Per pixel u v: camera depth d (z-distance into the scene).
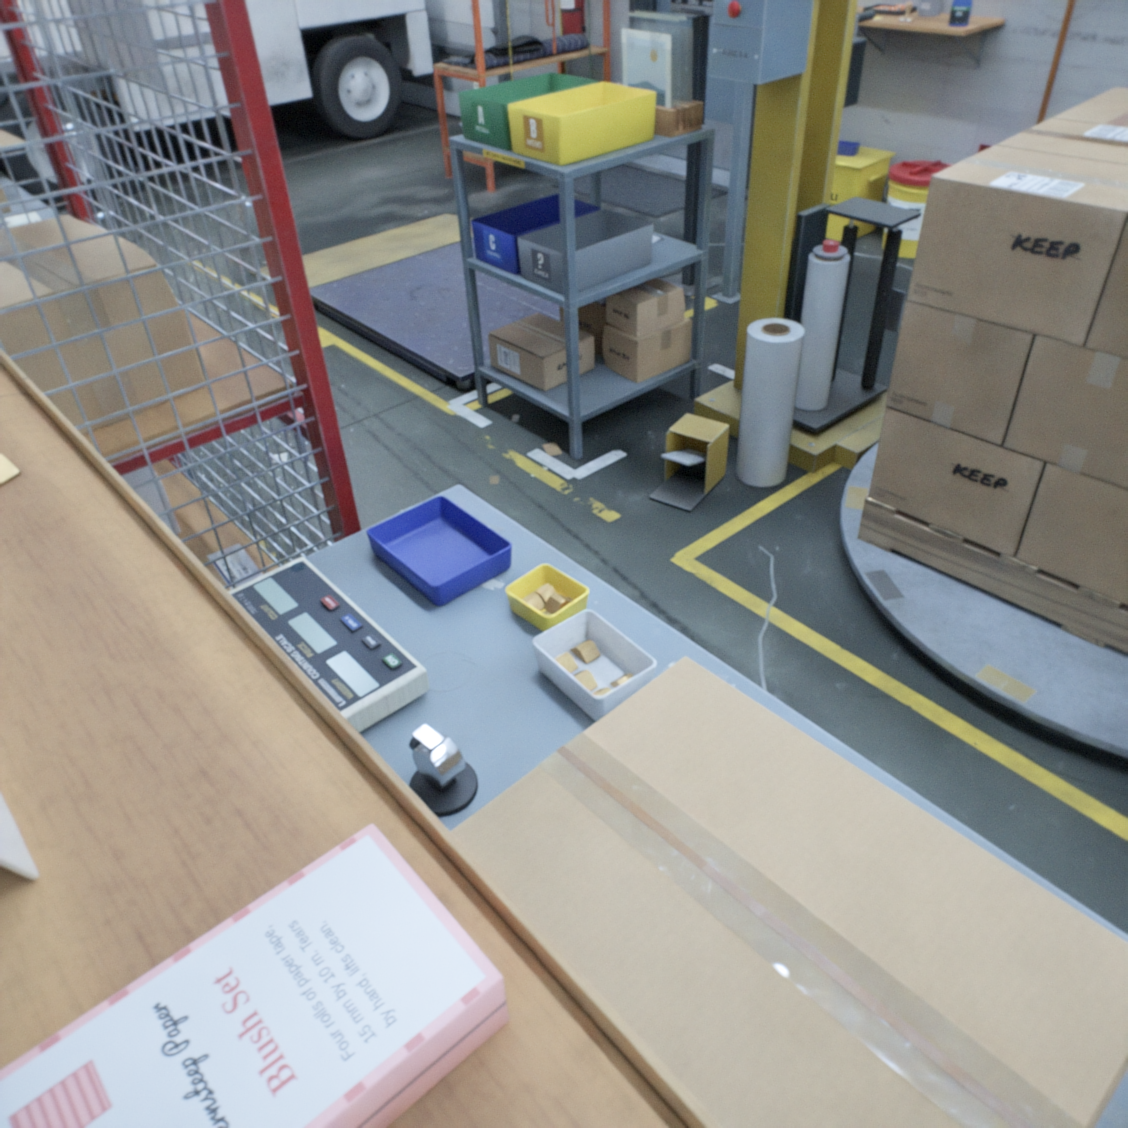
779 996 0.569
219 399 1.241
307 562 1.204
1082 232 1.856
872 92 4.620
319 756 0.434
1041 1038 0.544
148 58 1.272
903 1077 0.530
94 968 0.356
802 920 0.607
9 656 0.498
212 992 0.316
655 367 3.254
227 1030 0.305
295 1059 0.297
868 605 2.511
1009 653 2.234
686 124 2.833
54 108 1.650
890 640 2.400
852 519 2.689
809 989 0.570
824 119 2.837
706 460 2.866
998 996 0.564
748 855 0.647
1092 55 3.849
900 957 0.585
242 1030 0.305
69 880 0.387
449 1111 0.311
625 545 2.767
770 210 2.910
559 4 5.879
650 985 0.577
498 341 3.294
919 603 2.389
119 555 0.566
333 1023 0.306
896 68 4.480
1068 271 1.908
